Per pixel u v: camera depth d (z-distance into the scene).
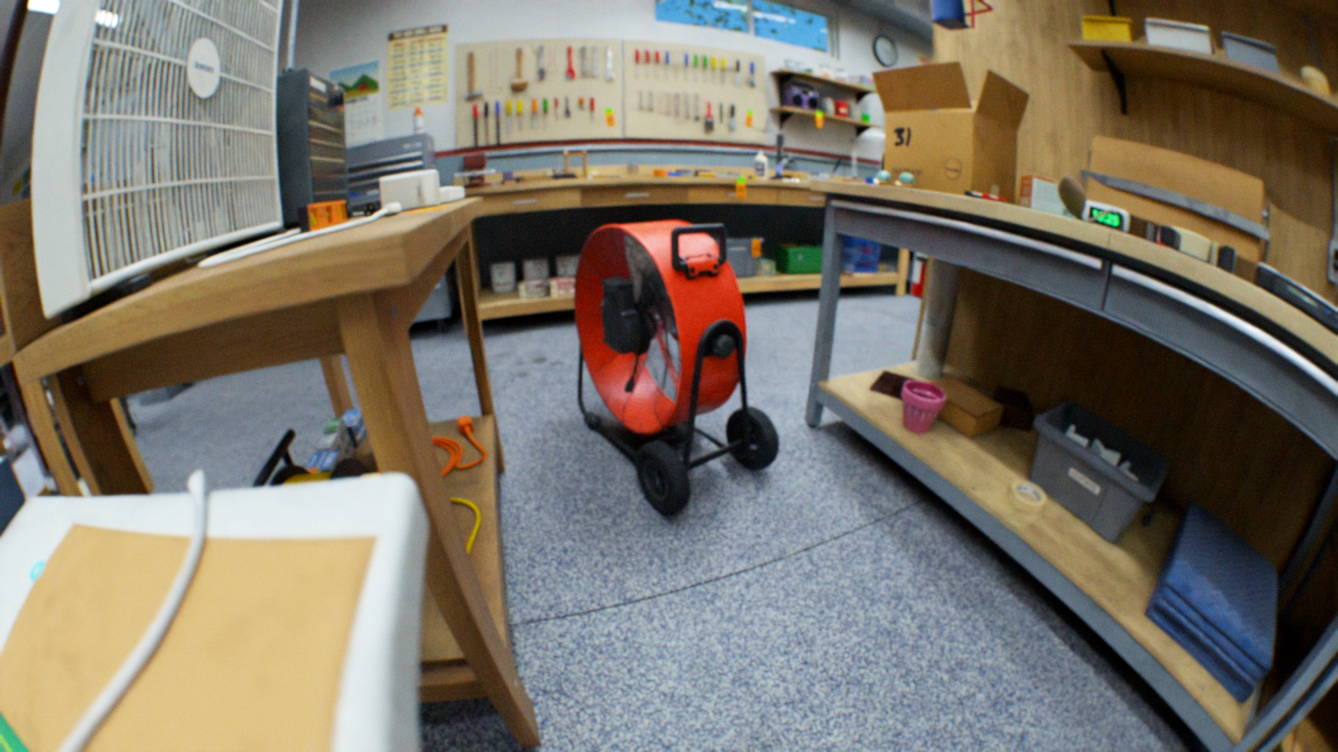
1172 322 0.417
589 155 3.007
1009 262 0.784
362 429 1.203
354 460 0.647
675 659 0.824
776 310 3.123
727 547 1.131
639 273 1.426
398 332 0.366
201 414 1.699
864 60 3.278
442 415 1.790
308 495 0.196
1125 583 0.546
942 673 0.691
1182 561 0.418
